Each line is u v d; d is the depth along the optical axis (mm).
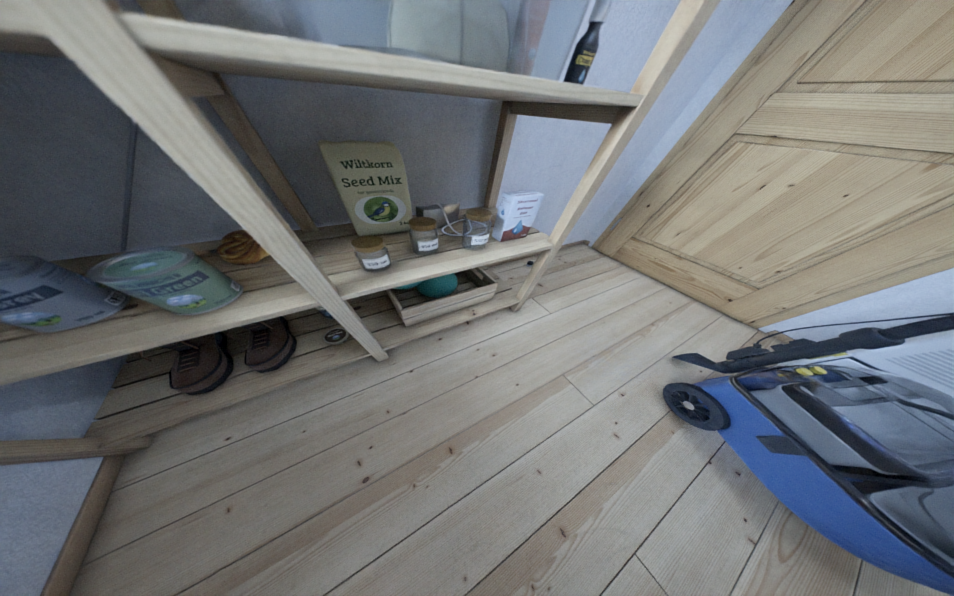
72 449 463
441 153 661
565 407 726
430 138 614
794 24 686
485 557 474
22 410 461
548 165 887
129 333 344
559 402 738
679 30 308
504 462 603
